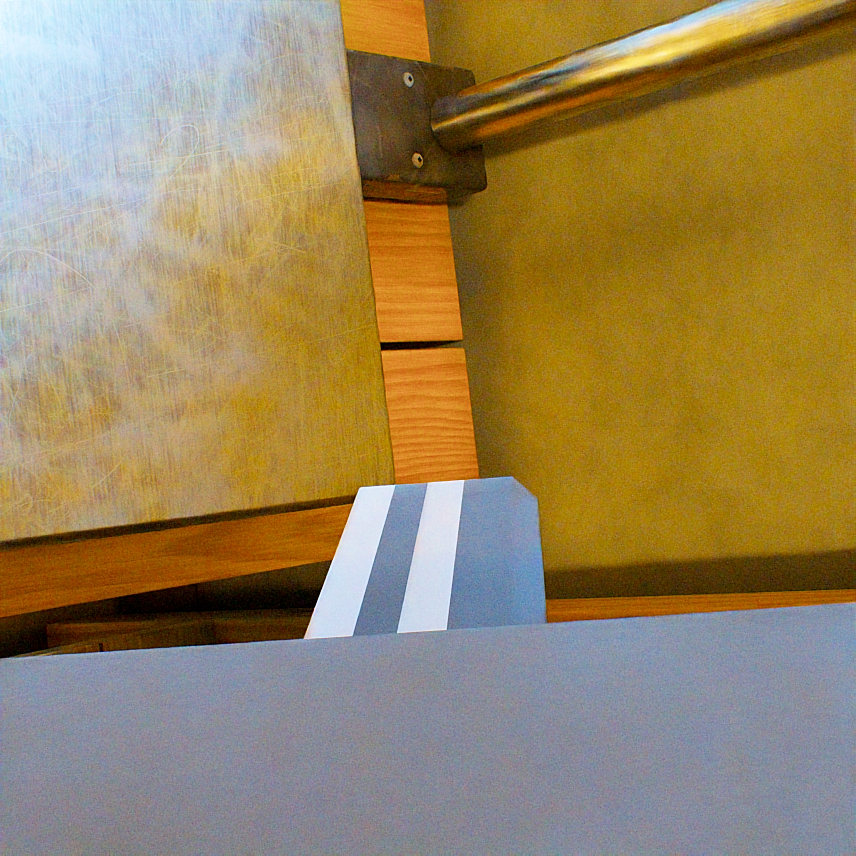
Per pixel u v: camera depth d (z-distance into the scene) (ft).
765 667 0.188
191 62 2.233
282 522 2.590
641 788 0.166
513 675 0.192
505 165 2.978
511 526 0.364
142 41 2.170
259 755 0.180
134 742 0.185
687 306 2.718
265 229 2.308
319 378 2.361
